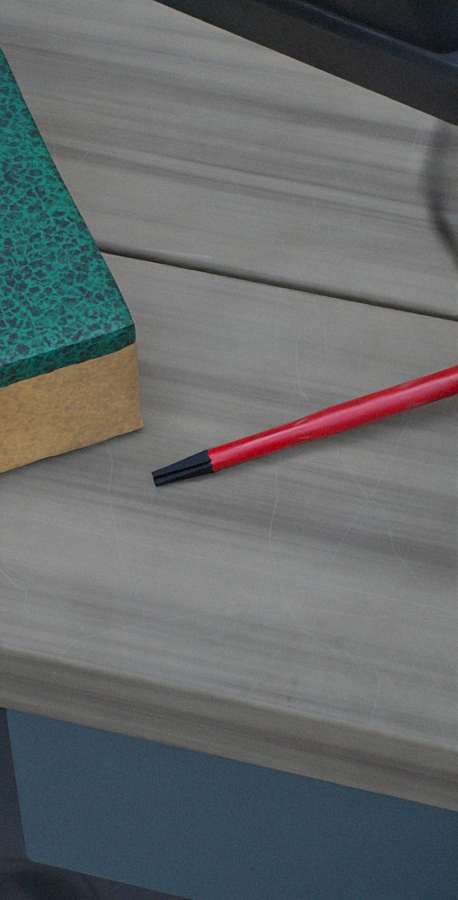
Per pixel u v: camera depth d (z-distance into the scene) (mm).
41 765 682
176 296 639
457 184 664
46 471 603
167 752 655
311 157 670
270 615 576
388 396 602
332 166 668
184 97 685
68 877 1293
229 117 680
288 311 636
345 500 597
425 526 592
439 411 615
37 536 591
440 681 565
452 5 335
